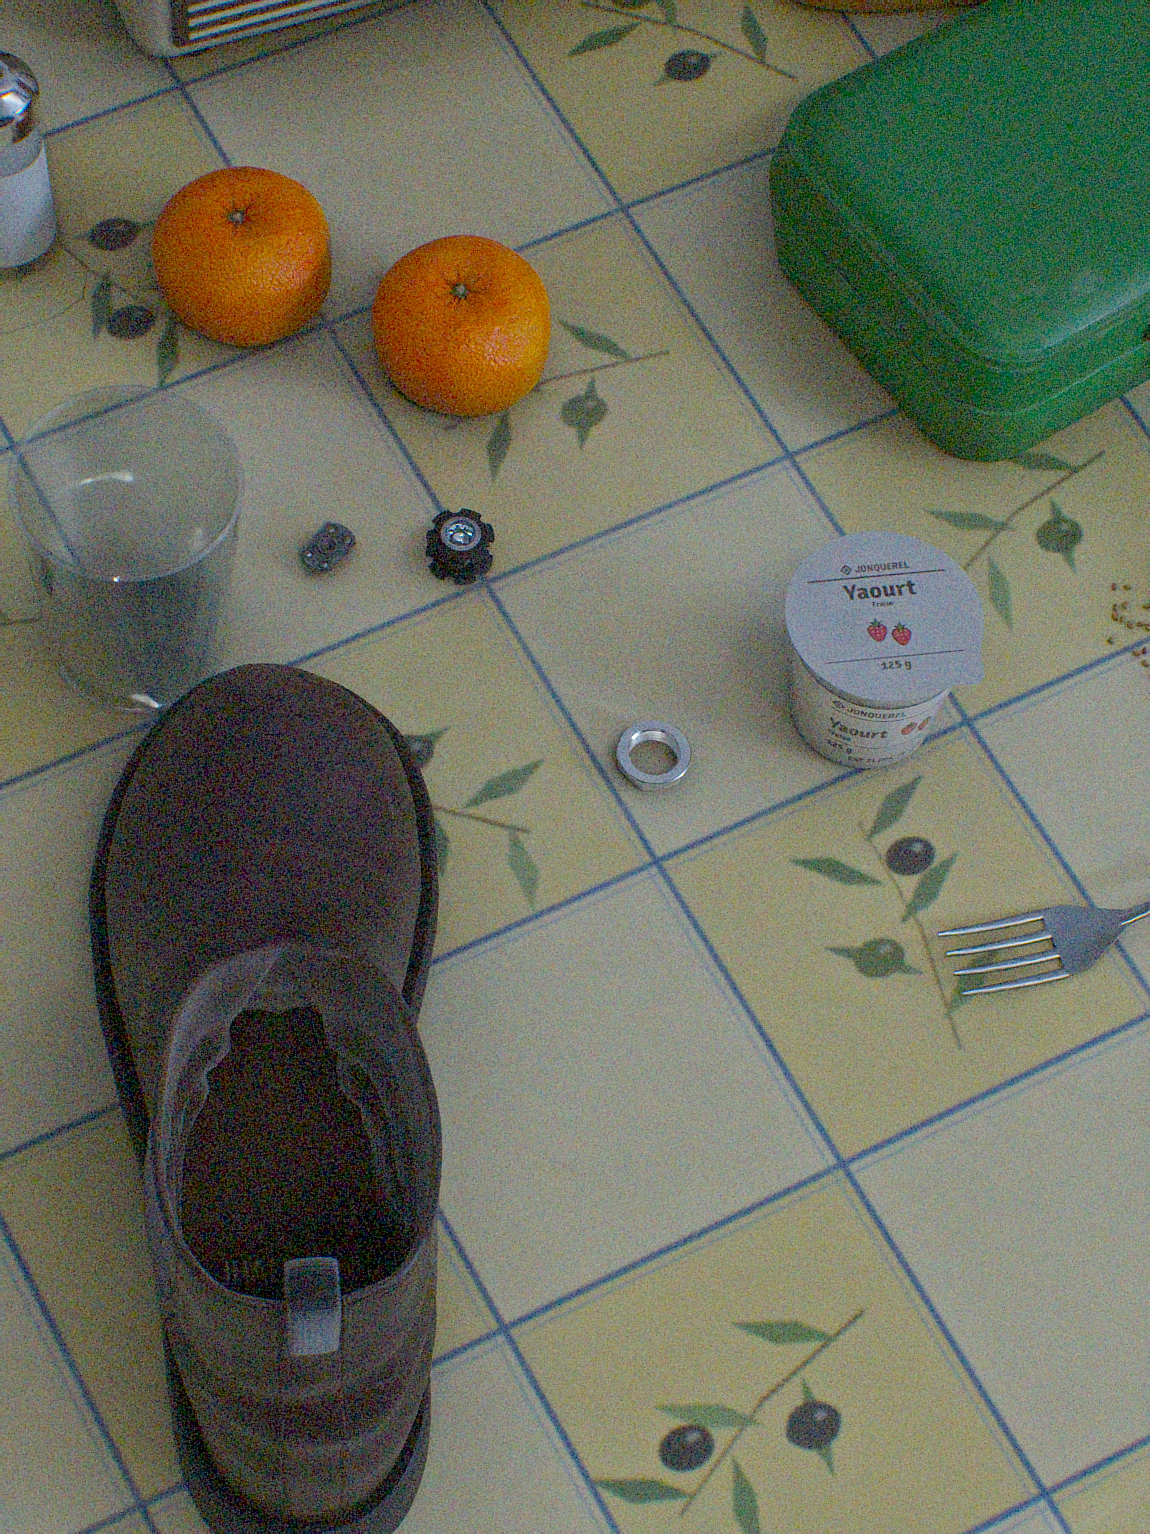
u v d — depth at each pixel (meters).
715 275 1.306
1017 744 1.217
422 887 1.155
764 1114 1.143
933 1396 1.100
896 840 1.195
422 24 1.355
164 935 1.084
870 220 1.232
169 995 1.056
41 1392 1.082
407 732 1.203
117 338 1.274
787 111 1.346
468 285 1.242
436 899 1.154
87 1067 1.135
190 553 1.232
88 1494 1.067
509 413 1.270
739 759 1.207
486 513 1.248
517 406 1.271
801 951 1.173
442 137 1.329
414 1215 0.986
